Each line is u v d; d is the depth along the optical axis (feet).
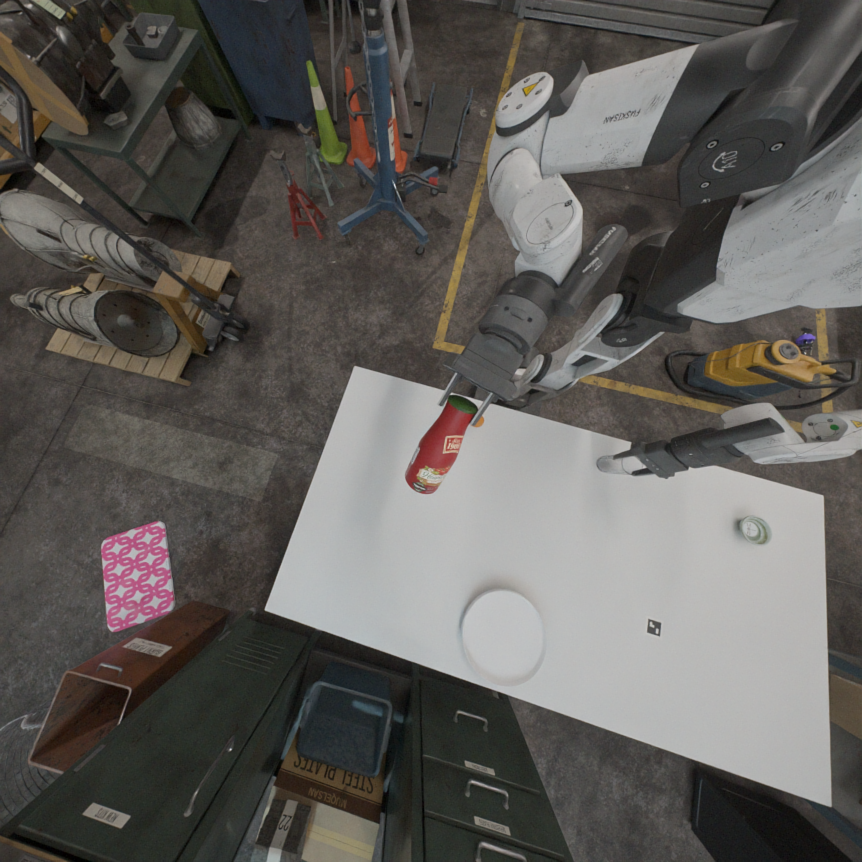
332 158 6.477
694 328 5.521
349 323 5.586
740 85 0.742
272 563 4.610
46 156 6.610
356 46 3.573
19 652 4.345
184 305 5.299
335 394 5.256
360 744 3.541
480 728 3.299
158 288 3.997
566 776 3.969
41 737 2.784
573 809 3.888
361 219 5.569
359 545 2.298
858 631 4.348
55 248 4.473
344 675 3.697
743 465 4.923
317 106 5.635
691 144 0.853
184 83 6.207
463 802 2.507
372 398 2.579
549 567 2.254
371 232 6.075
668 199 6.243
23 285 5.823
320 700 3.822
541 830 2.447
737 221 0.993
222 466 4.966
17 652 4.345
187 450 5.033
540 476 2.414
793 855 3.140
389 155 4.726
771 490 2.378
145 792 2.057
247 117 6.696
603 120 0.944
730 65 0.740
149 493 4.870
